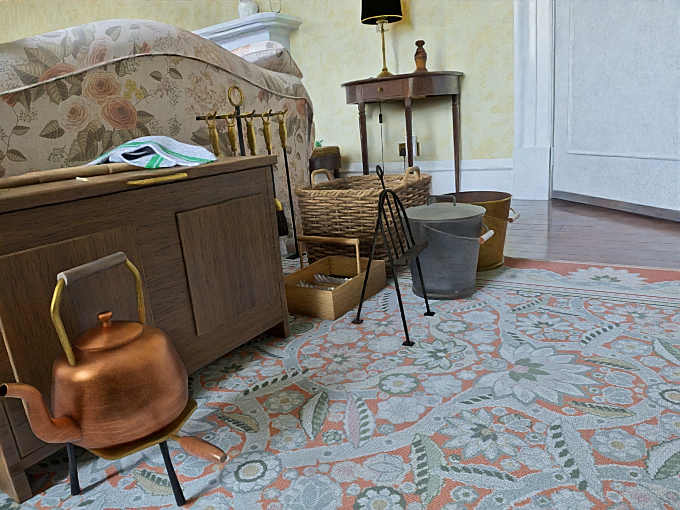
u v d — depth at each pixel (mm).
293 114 1962
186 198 923
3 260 657
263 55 1833
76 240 743
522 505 631
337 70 3337
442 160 3101
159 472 756
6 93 1028
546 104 2680
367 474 716
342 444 790
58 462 796
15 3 5257
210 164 951
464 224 1302
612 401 836
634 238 1850
